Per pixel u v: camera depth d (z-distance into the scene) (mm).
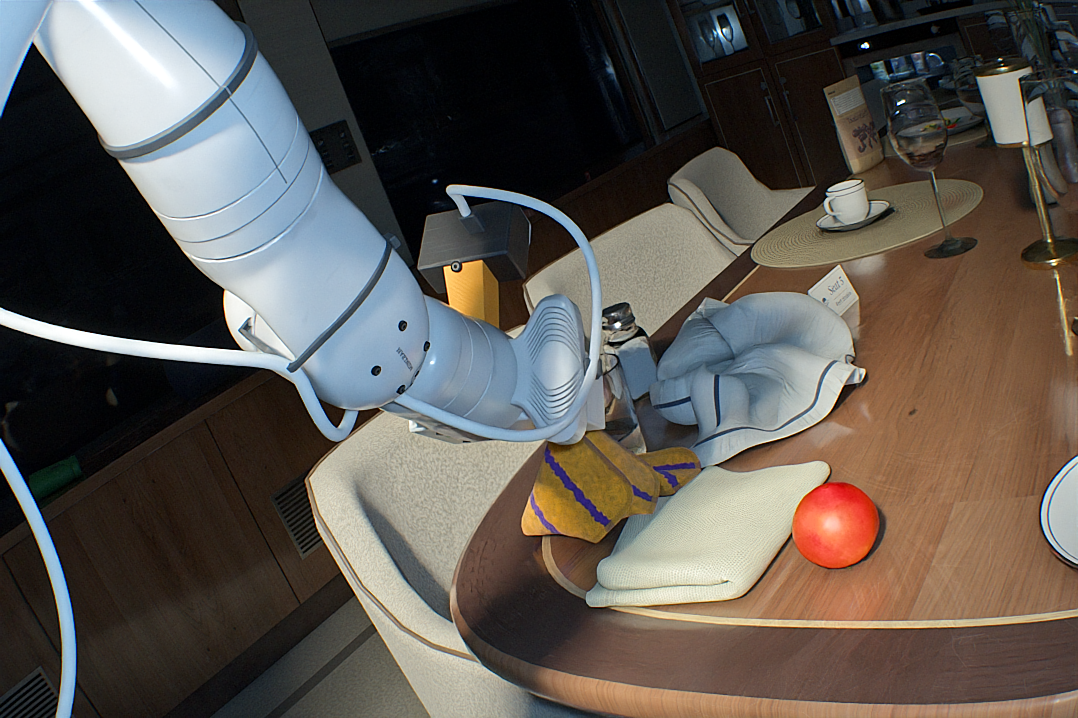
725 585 577
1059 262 855
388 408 503
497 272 607
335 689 2115
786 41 3979
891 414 728
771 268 1277
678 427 879
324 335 386
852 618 508
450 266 601
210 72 296
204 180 313
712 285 1309
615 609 622
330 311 385
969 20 3266
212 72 296
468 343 513
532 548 757
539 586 692
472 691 845
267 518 2363
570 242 3477
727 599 575
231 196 323
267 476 2380
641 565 613
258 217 337
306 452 2486
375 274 397
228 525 2269
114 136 297
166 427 2160
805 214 1497
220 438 2285
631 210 3815
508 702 817
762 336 861
